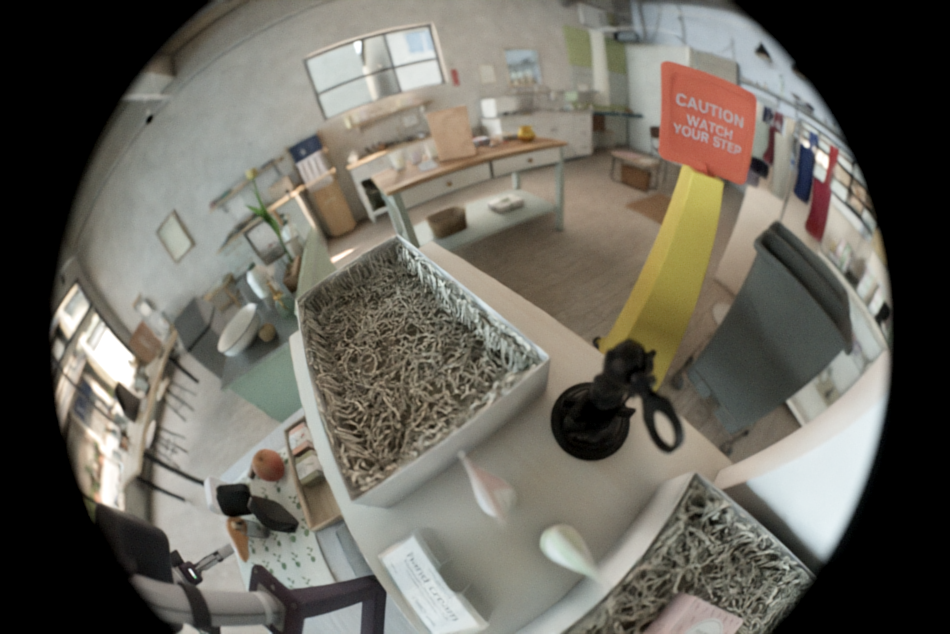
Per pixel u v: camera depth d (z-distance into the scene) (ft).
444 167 4.437
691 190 1.260
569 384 0.899
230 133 4.679
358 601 0.513
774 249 1.446
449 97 8.084
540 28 6.172
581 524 0.594
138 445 1.684
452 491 0.740
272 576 0.308
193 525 2.644
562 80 8.806
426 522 0.683
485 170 4.676
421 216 9.058
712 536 0.328
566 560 0.339
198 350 4.085
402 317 1.131
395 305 1.202
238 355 2.162
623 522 0.559
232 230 7.224
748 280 1.638
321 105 6.234
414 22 4.827
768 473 0.267
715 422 2.854
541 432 0.813
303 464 1.381
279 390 2.437
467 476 0.765
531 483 0.713
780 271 1.145
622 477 0.651
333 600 0.414
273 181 7.005
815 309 0.793
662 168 10.011
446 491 0.743
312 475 1.329
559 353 0.989
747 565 0.198
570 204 7.801
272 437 1.669
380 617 0.562
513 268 6.065
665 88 0.862
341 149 7.816
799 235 1.789
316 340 1.102
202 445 4.306
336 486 0.791
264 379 2.238
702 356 2.719
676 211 1.520
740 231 3.333
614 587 0.335
